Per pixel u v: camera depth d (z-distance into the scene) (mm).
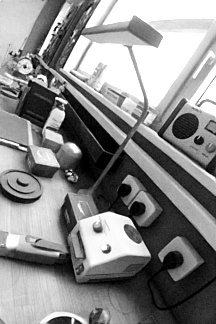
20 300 282
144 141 686
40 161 605
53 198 574
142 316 377
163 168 584
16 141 700
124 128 806
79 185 730
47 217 492
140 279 477
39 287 322
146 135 644
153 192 589
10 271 317
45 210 510
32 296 300
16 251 328
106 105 932
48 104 985
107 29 334
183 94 760
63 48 2372
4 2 4477
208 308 361
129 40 328
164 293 459
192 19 1234
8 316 248
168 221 518
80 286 370
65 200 537
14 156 648
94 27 405
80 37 1888
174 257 405
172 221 509
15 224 414
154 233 544
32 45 5445
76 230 430
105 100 955
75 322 271
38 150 662
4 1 4457
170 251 421
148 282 444
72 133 1265
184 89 791
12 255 332
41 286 325
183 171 525
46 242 365
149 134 634
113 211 706
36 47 5525
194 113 560
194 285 406
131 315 366
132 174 688
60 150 756
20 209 461
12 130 759
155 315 395
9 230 391
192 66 760
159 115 848
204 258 410
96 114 937
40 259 355
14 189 481
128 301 396
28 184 521
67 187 671
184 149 561
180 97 798
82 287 370
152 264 517
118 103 915
